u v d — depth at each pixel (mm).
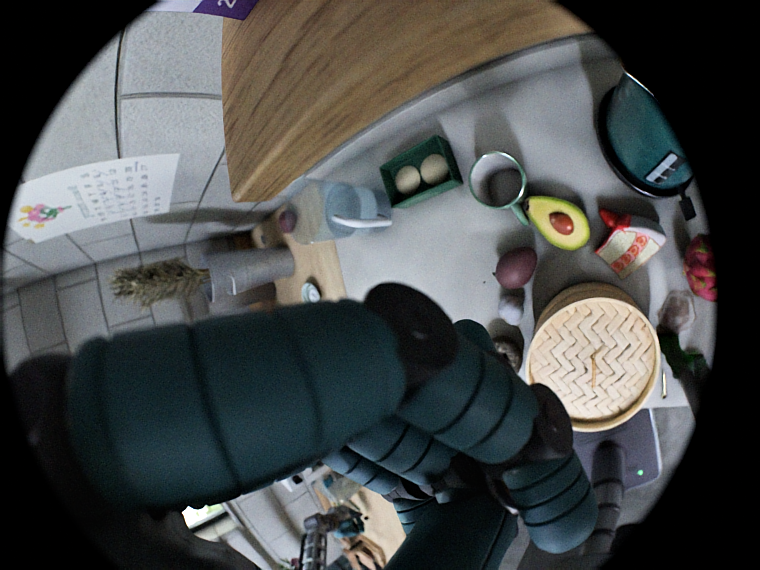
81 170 217
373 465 101
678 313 178
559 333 273
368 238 596
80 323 588
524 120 290
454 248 452
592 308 236
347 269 676
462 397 54
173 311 871
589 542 353
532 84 253
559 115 247
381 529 982
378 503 912
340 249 676
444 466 76
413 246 515
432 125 405
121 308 717
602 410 233
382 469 101
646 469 485
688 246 134
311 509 1230
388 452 79
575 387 258
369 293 61
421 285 526
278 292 1000
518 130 304
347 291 698
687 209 123
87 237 438
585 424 255
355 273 658
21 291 381
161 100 200
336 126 63
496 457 55
